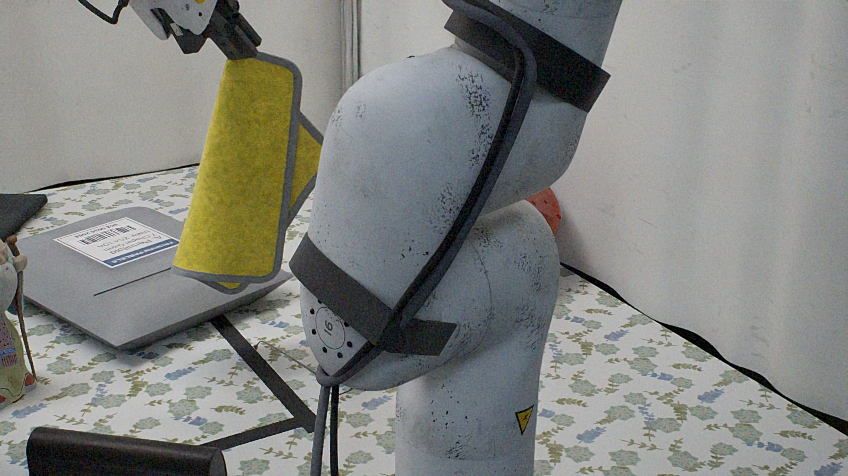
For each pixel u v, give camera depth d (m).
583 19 0.594
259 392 1.131
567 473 1.006
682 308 1.263
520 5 0.589
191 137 1.764
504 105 0.597
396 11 1.706
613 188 1.329
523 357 0.716
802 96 1.055
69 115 1.664
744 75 1.113
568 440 1.055
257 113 1.085
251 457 1.024
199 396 1.123
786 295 1.111
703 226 1.215
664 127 1.218
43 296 1.248
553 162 0.634
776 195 1.111
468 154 0.577
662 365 1.190
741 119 1.127
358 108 0.588
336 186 0.611
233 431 1.064
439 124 0.570
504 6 0.594
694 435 1.066
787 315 1.113
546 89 0.604
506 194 0.617
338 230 0.618
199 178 1.100
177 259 1.119
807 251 1.075
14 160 1.630
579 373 1.173
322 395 0.686
